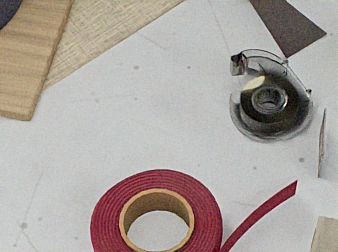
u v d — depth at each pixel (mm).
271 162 882
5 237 880
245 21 952
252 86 893
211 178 882
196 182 845
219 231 823
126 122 918
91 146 911
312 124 894
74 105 933
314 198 862
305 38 932
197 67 936
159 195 845
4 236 881
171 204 855
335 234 797
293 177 873
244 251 847
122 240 828
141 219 872
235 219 862
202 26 956
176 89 928
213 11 962
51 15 961
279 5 948
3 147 922
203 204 834
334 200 858
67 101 936
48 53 942
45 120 930
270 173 877
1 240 879
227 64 933
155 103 924
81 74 948
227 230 858
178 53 945
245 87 893
